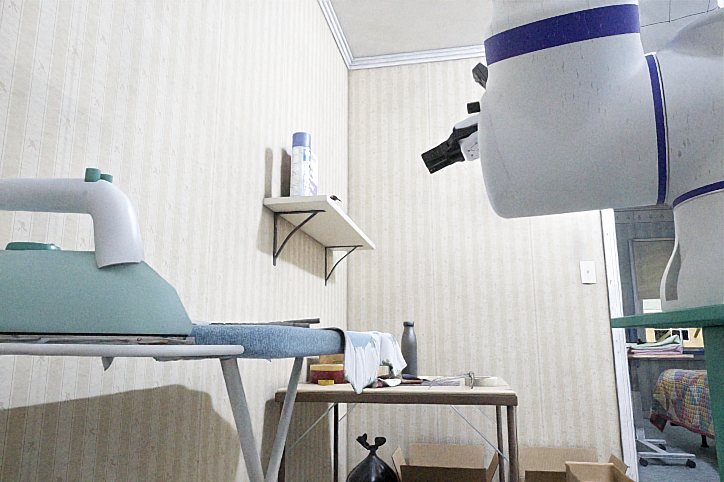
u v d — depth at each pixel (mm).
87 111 941
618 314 2638
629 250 6471
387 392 1641
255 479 786
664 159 502
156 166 1147
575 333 2669
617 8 504
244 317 1568
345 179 3000
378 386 1736
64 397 861
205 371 1324
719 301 448
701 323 462
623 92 511
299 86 2201
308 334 537
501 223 2841
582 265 2719
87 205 436
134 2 1091
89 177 440
